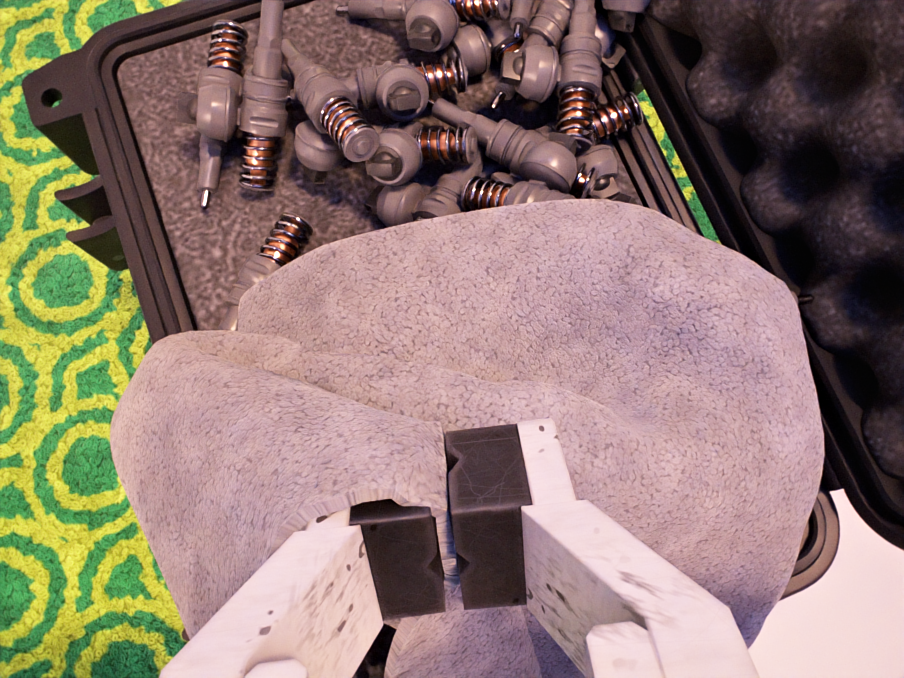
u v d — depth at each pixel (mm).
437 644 111
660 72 189
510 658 126
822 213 157
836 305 161
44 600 228
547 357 149
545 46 172
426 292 143
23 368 244
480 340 146
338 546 77
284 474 87
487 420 123
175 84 193
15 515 233
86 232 183
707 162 181
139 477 118
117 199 183
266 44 168
